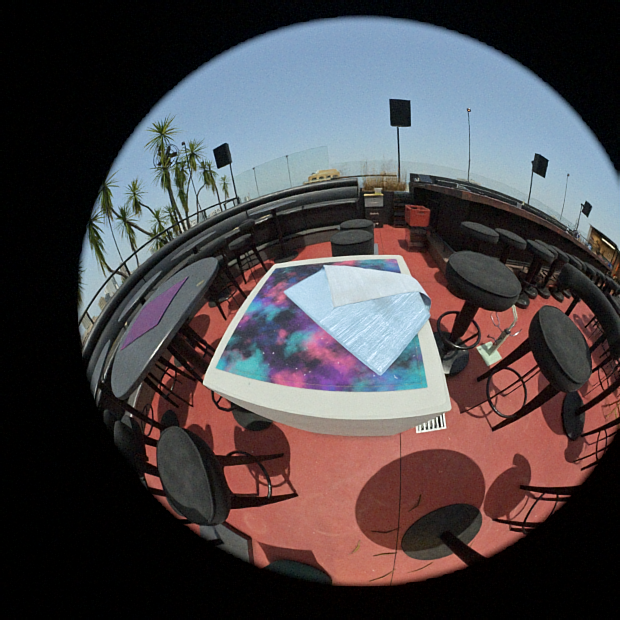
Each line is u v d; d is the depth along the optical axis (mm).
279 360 268
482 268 619
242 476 428
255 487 394
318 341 300
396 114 1824
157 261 1136
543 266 1631
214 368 241
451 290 1680
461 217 1715
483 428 658
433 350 270
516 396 739
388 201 3399
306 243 2967
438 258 2124
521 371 875
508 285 513
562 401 479
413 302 363
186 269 516
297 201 2922
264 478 470
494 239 1092
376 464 618
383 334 303
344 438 754
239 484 367
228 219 2269
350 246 1314
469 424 711
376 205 3220
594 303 180
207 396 836
